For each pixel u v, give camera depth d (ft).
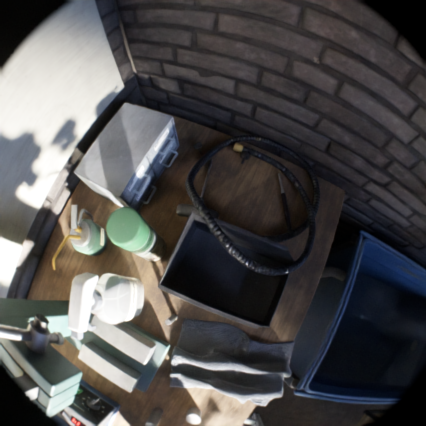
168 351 1.562
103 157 1.572
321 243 1.814
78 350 1.514
